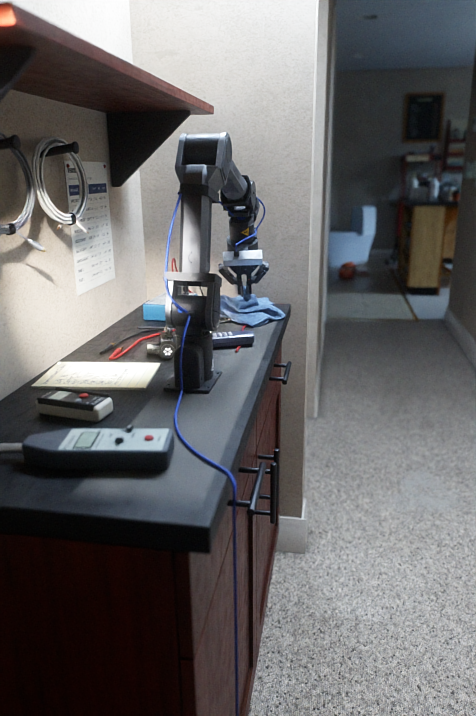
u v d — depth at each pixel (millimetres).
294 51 1395
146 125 1303
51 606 650
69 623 653
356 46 5869
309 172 1476
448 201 5246
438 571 1738
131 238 1515
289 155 1472
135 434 721
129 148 1326
